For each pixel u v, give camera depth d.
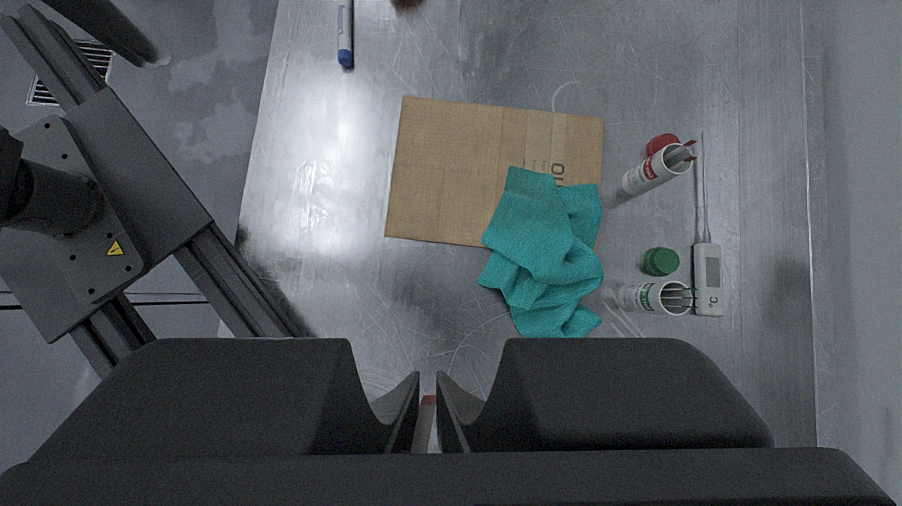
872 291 0.348
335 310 0.405
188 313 1.274
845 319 0.369
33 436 1.209
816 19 0.378
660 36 0.460
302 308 0.404
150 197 0.371
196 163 1.349
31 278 0.357
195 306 1.278
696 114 0.447
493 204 0.421
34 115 1.361
